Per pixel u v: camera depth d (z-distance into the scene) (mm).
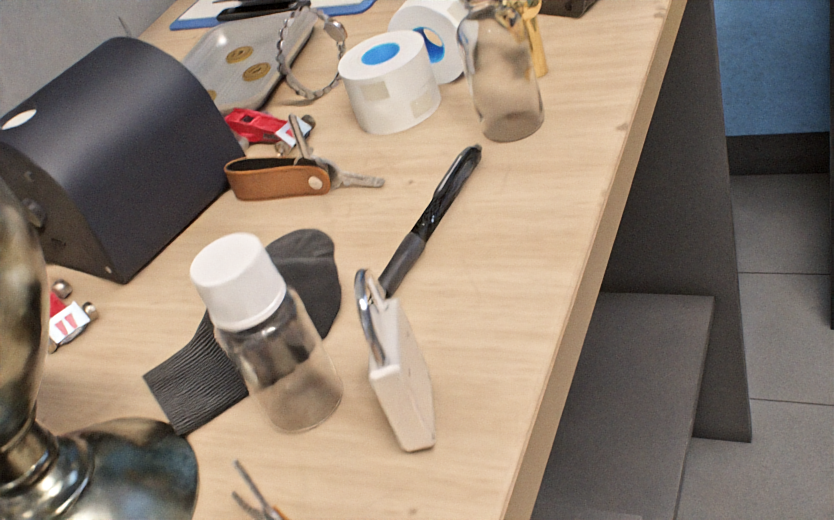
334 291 460
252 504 381
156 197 539
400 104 566
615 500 1027
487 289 438
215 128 566
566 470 1078
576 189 476
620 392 1141
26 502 365
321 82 667
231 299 355
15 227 310
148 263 551
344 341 442
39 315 321
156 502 383
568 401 1156
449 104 584
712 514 1328
